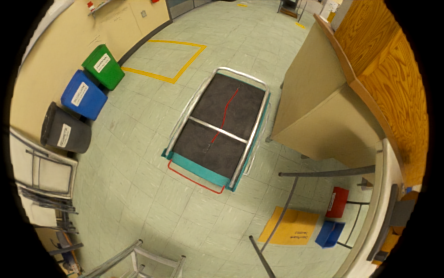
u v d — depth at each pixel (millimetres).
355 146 302
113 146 807
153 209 675
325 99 256
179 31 1318
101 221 565
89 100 719
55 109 326
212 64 1062
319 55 317
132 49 1139
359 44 86
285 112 587
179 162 660
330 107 265
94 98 775
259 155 807
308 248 527
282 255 539
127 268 401
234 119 739
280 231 610
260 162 792
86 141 747
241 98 786
